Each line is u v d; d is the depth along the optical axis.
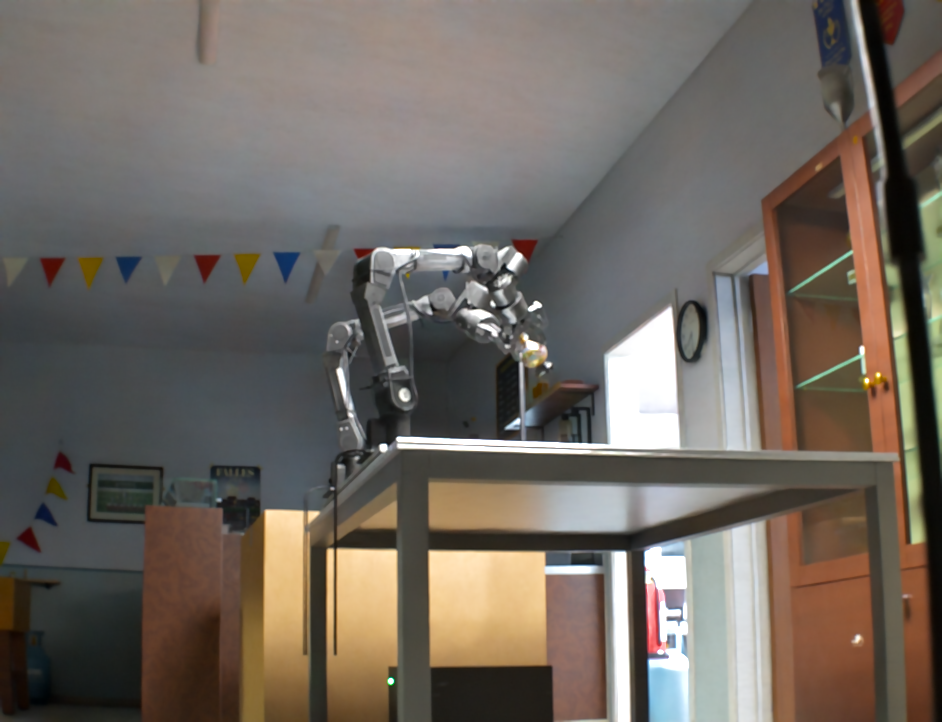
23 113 5.237
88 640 8.622
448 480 1.995
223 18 4.523
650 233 5.474
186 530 4.800
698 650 4.671
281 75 5.019
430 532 3.242
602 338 6.088
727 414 4.581
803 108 4.016
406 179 6.183
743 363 4.645
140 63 4.847
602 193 6.186
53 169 5.889
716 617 4.528
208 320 8.668
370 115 5.432
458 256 2.513
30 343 9.119
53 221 6.612
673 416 10.284
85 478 8.951
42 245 6.998
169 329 8.885
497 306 2.622
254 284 7.859
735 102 4.583
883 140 0.784
